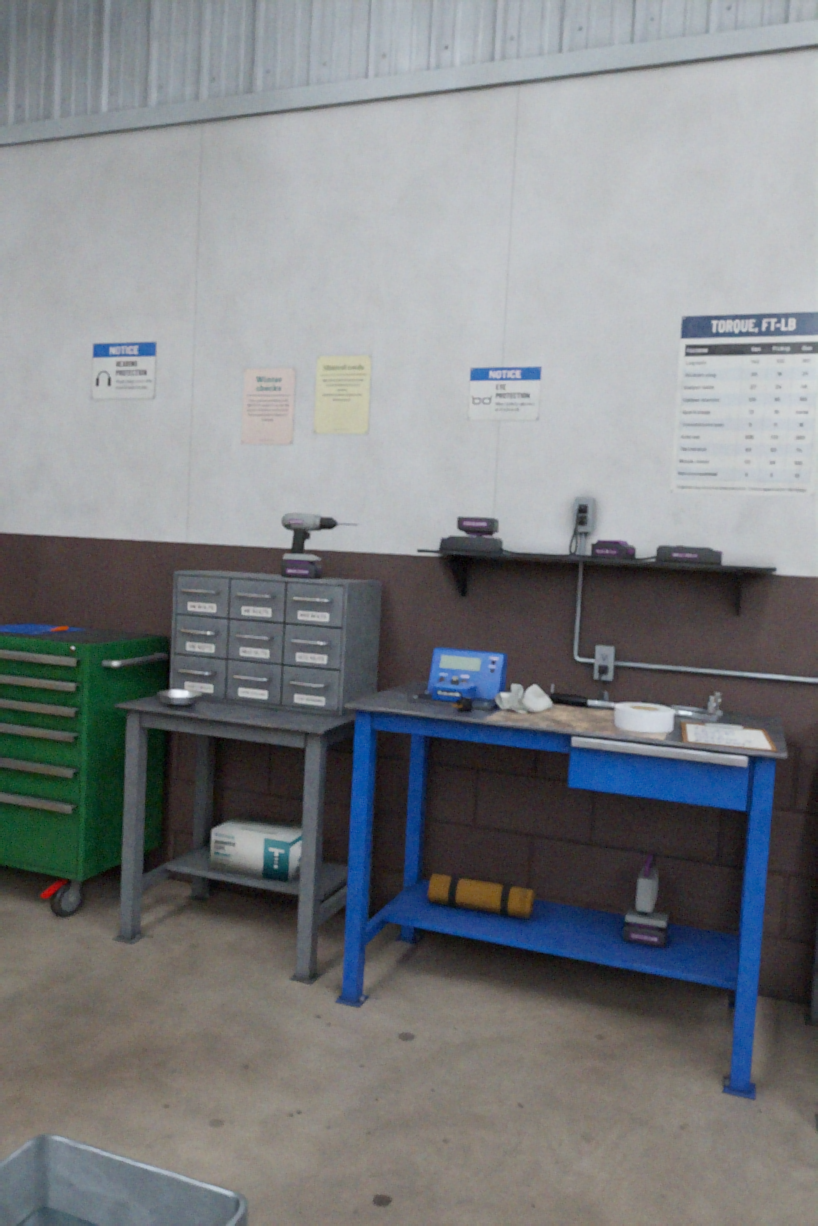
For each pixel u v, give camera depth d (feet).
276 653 10.352
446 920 9.661
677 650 9.990
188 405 11.909
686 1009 9.471
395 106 10.797
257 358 11.546
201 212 11.724
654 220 9.878
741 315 9.625
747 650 9.749
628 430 10.063
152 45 11.799
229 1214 4.425
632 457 10.062
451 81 10.489
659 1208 6.525
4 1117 7.151
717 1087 8.081
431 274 10.738
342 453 11.213
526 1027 8.939
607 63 9.905
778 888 9.738
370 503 11.118
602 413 10.149
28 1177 4.716
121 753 11.207
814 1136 7.452
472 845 10.860
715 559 9.217
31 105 12.533
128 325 12.163
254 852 10.626
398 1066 8.146
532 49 10.235
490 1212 6.396
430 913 9.826
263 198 11.422
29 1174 4.722
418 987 9.642
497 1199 6.529
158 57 11.837
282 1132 7.147
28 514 12.848
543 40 10.179
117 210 12.144
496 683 9.495
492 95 10.407
